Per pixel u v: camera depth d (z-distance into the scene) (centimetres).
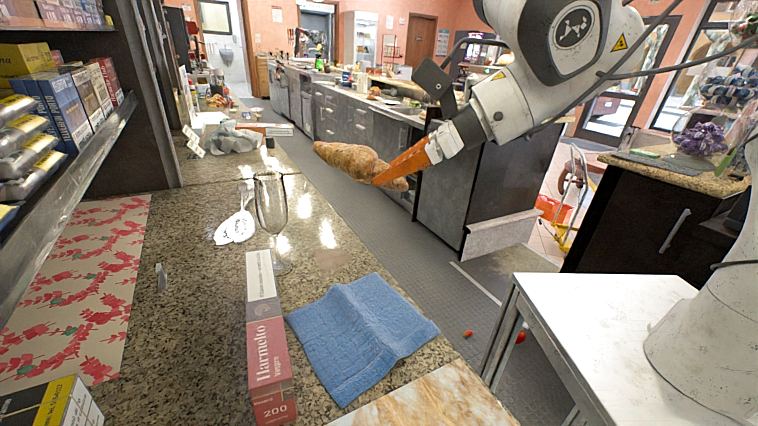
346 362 48.5
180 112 191.1
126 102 70.9
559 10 28.3
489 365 76.1
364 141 314.1
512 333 70.5
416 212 257.4
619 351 50.0
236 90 823.2
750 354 39.0
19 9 31.4
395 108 274.6
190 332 51.5
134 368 45.4
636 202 114.5
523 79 36.5
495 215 215.0
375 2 774.5
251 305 45.7
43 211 28.0
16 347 46.9
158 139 91.0
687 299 48.8
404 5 811.6
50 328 50.2
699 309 43.5
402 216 268.1
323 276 66.3
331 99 370.4
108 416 39.6
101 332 50.2
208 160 122.1
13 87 35.3
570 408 129.6
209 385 44.0
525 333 153.9
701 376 42.8
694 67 507.1
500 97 37.6
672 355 45.8
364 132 310.4
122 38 76.9
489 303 181.3
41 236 26.9
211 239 75.3
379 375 46.7
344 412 42.1
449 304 178.2
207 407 41.4
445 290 188.4
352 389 44.6
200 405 41.5
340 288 60.6
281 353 39.1
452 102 41.4
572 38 30.1
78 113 43.3
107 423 38.9
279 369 37.2
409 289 186.9
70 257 65.7
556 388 137.1
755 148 39.9
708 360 42.1
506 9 32.0
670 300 62.1
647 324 55.8
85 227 75.8
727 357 40.5
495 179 196.6
